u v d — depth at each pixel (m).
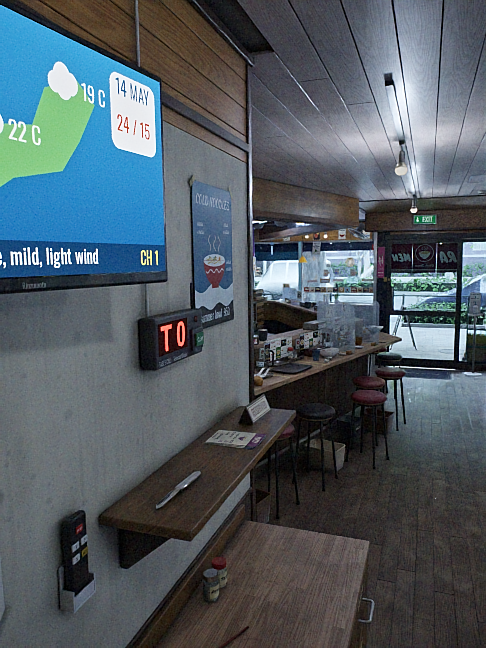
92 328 1.013
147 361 1.168
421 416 5.811
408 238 8.147
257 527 1.809
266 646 1.252
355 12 1.491
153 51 1.201
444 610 2.614
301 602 1.411
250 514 1.984
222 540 1.654
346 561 1.599
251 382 1.925
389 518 3.545
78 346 0.974
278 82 2.073
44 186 0.637
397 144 3.233
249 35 1.660
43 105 0.630
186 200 1.387
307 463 4.312
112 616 1.108
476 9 1.482
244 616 1.359
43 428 0.890
